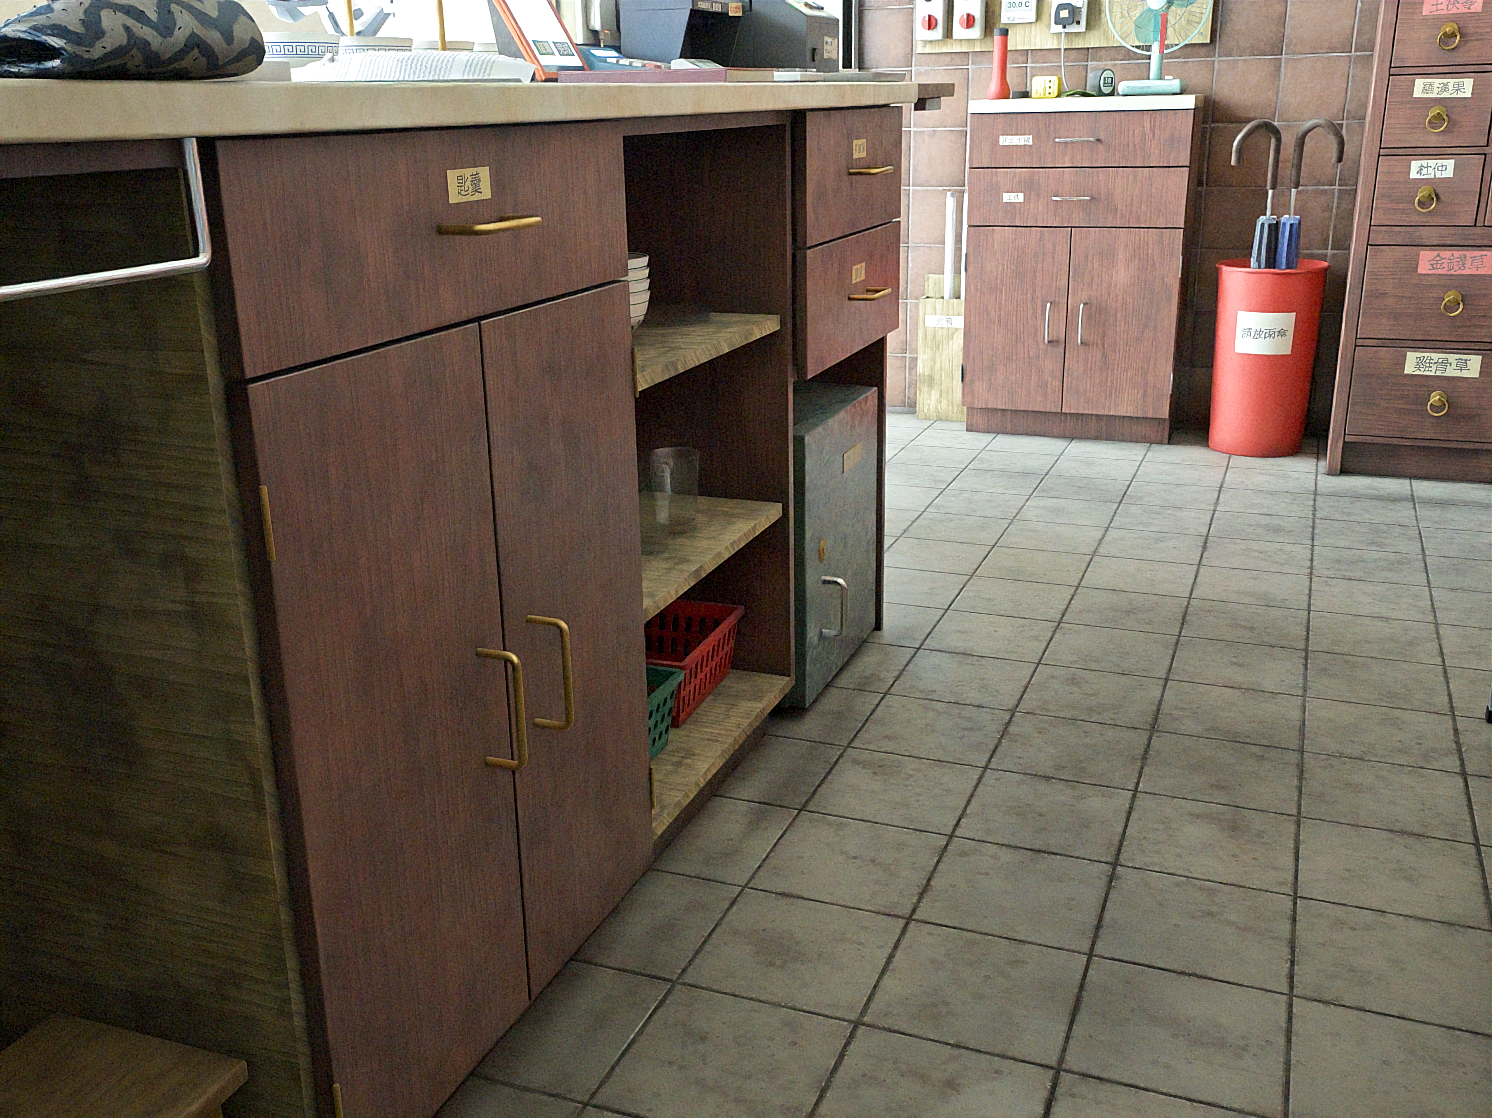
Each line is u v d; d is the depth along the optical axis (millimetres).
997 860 1727
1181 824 1804
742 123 1662
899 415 4104
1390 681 2223
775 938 1576
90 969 1106
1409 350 3243
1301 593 2610
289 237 922
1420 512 3083
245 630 948
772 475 1946
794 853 1750
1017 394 3752
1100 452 3642
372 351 1015
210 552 937
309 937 1024
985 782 1921
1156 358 3596
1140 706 2148
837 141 1927
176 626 967
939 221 3945
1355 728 2064
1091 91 3581
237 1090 1085
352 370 995
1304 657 2320
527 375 1218
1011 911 1620
